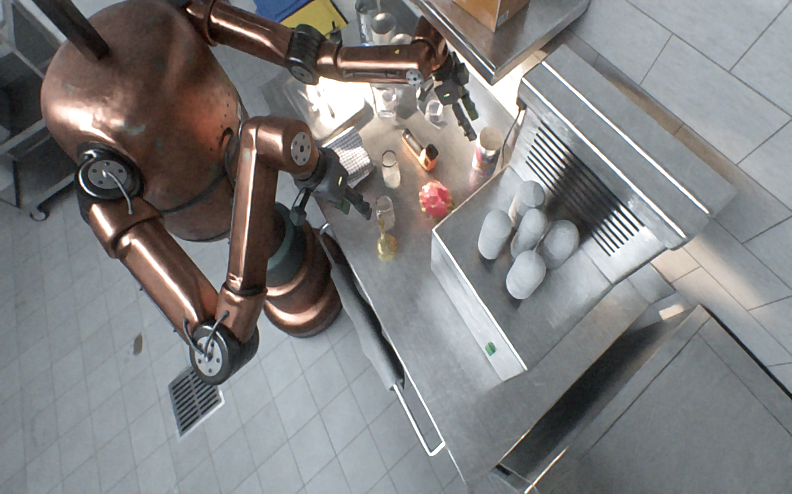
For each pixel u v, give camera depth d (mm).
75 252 2311
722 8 493
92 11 2335
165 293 629
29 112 2123
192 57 751
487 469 795
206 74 788
